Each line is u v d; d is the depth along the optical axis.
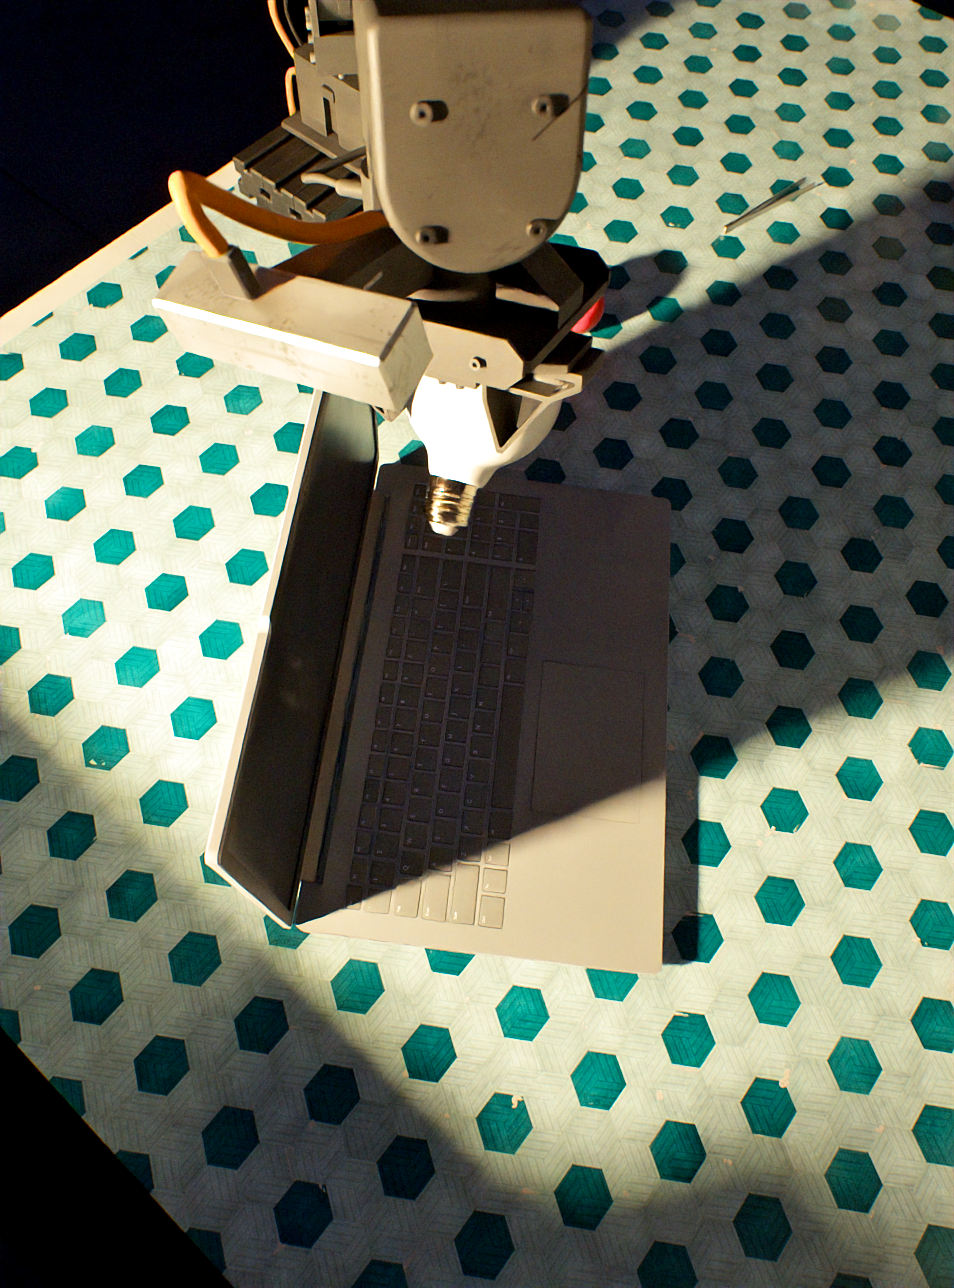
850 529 0.722
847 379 0.790
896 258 0.860
